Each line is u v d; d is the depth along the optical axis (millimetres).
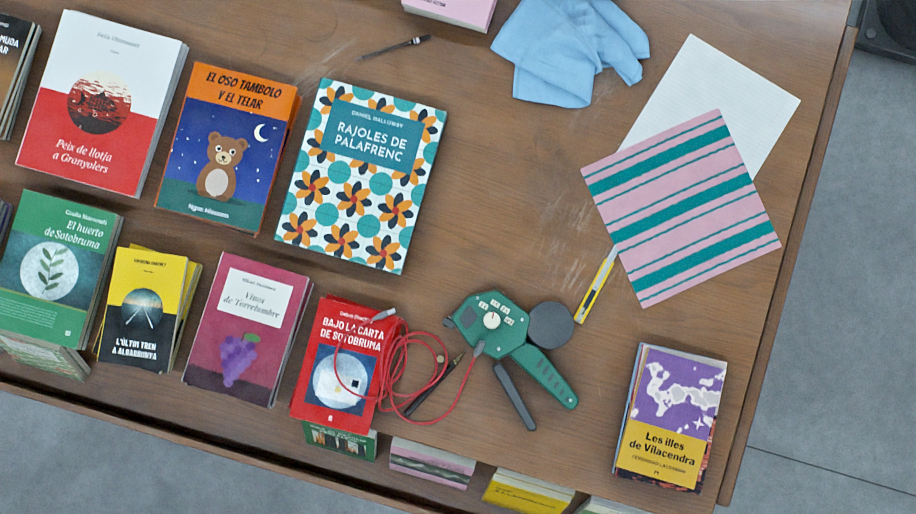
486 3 2015
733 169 2040
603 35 2034
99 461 2867
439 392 2007
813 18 2065
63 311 1971
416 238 2030
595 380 2009
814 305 2901
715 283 2024
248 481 2863
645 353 1977
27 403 2879
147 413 2237
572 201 2036
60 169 1998
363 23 2064
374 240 1992
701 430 1947
